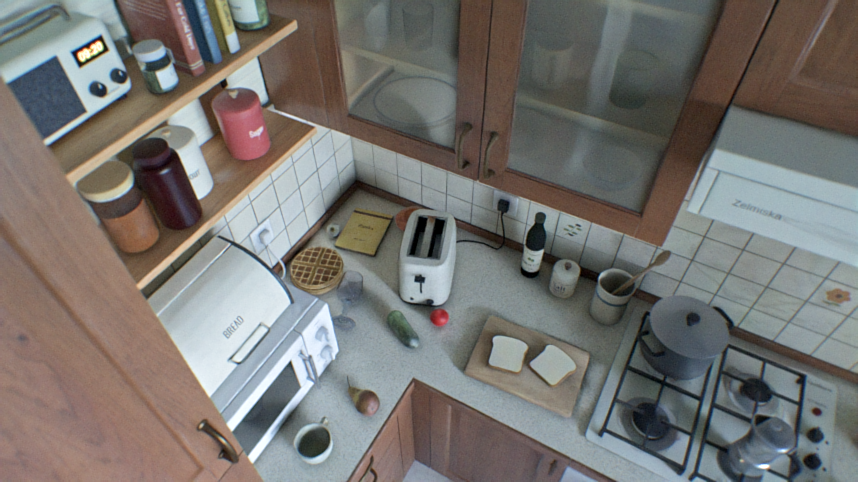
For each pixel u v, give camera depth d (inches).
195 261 54.74
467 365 64.57
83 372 24.18
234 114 50.58
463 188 74.68
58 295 21.71
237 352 53.48
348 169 82.04
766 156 34.07
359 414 61.71
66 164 36.83
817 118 35.36
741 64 35.49
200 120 55.23
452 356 66.37
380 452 69.40
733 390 62.56
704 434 57.61
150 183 43.94
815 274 57.10
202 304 51.98
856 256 34.69
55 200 20.03
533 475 70.36
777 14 32.72
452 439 75.75
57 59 35.70
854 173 32.93
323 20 50.52
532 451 65.47
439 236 72.78
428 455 84.03
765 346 66.14
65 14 36.76
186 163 48.05
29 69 34.47
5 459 22.21
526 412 61.59
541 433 59.99
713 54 35.92
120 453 27.97
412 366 65.56
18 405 21.83
